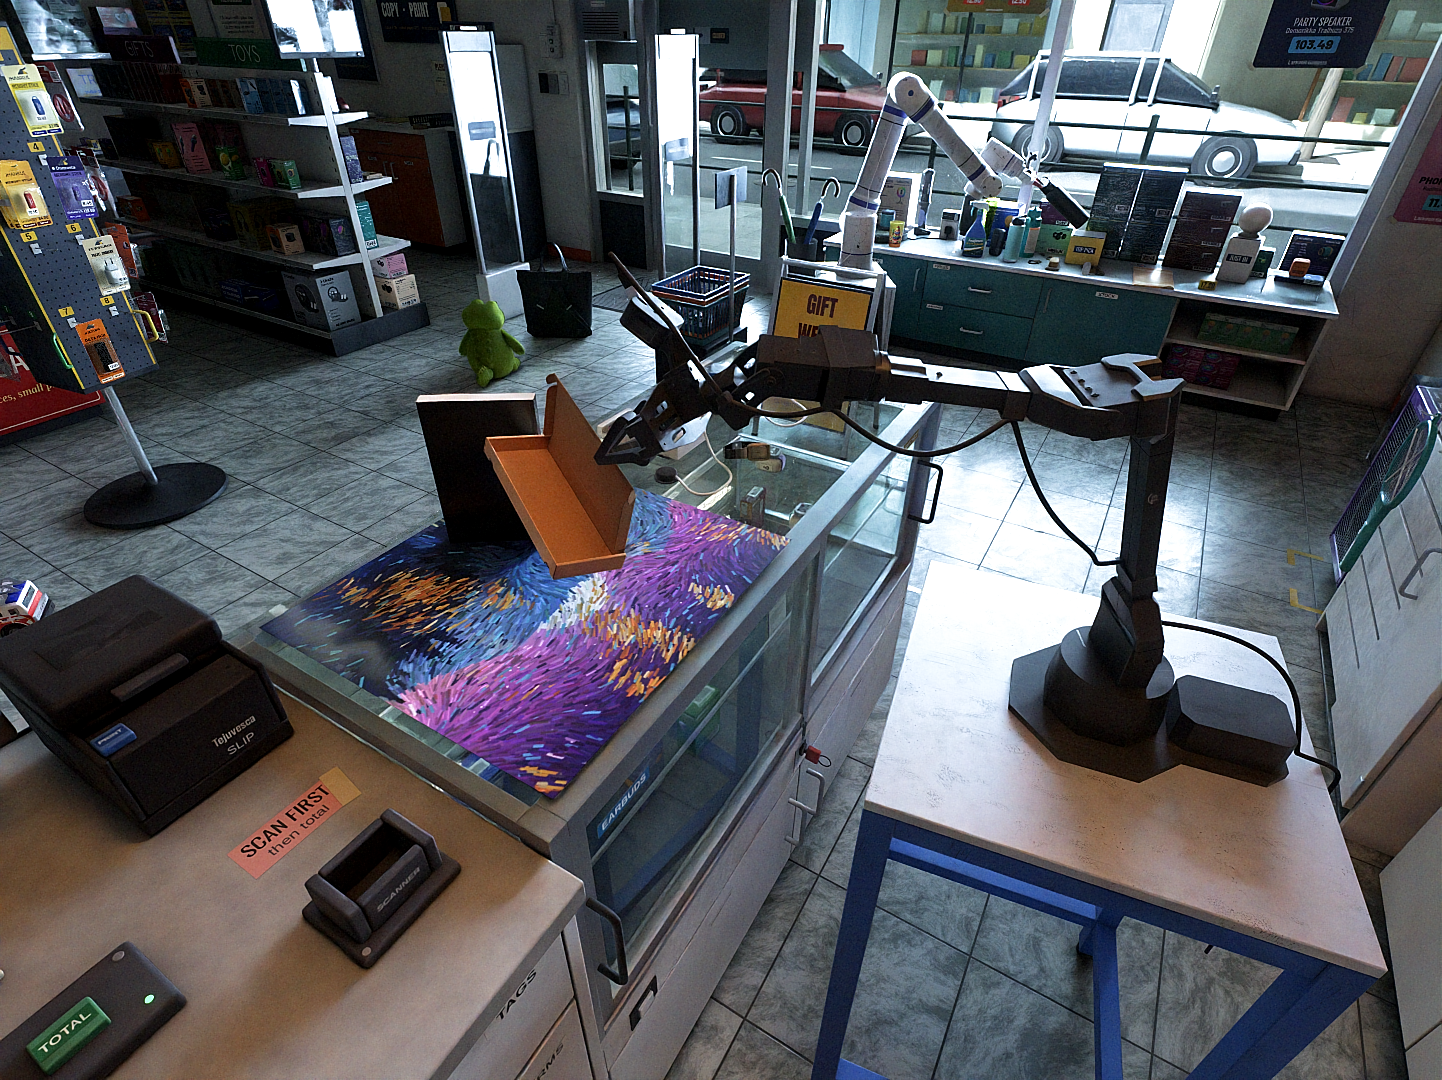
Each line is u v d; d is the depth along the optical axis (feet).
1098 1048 4.094
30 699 2.093
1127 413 2.119
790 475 10.141
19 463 10.179
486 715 2.511
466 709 2.532
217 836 2.239
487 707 2.540
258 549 8.583
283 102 12.027
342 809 2.320
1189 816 2.592
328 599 3.006
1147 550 2.477
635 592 3.065
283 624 2.879
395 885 1.979
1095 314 12.099
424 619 2.912
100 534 8.797
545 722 2.489
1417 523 6.124
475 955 1.961
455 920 2.037
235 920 2.030
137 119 14.250
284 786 2.388
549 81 17.157
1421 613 5.383
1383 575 6.432
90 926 2.012
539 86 17.391
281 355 13.581
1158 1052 4.447
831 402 2.215
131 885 2.109
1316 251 11.401
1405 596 5.557
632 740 2.467
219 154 12.783
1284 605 7.947
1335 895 2.359
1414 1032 4.142
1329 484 10.101
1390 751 5.195
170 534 8.813
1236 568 8.488
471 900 2.084
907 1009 4.627
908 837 2.660
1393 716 5.271
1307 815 2.600
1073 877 2.448
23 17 15.993
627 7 15.443
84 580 8.073
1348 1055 4.445
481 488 3.195
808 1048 4.444
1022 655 3.252
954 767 2.753
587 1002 2.596
